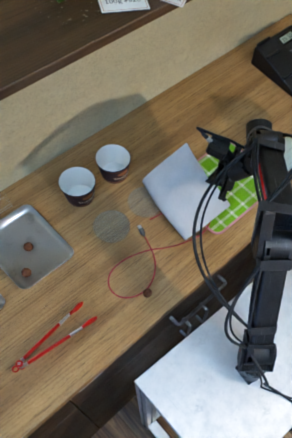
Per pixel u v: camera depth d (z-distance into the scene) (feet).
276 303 3.031
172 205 4.011
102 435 5.877
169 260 3.973
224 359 3.609
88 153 4.309
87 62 3.712
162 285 3.867
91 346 3.567
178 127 4.599
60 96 3.757
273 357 3.247
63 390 3.403
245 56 5.166
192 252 4.039
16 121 3.597
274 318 3.092
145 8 2.807
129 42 3.907
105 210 4.084
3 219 3.842
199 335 3.660
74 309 3.613
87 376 3.470
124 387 4.904
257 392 3.540
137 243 3.995
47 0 2.717
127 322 3.689
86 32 2.656
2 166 3.830
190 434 3.340
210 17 4.493
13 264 3.742
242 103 4.862
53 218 3.975
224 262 4.070
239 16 4.850
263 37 5.342
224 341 3.670
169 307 3.795
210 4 4.351
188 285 3.902
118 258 3.910
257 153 2.945
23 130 3.719
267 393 3.548
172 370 3.513
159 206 4.068
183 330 5.111
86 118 4.189
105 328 3.642
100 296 3.746
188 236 4.013
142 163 4.353
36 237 3.871
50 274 3.761
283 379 3.613
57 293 3.703
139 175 4.291
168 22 4.093
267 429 3.436
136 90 4.442
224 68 5.038
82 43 2.616
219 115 4.745
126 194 4.185
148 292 3.748
